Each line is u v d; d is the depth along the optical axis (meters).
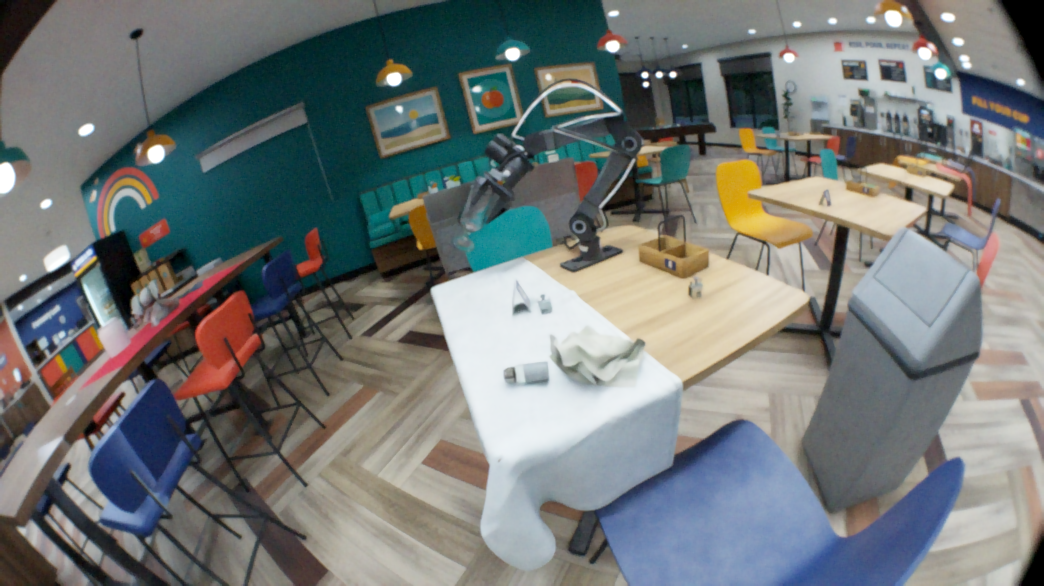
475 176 3.968
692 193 4.221
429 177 3.845
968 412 0.520
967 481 0.342
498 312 0.847
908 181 1.115
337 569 0.978
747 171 1.721
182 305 1.382
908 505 0.197
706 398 1.327
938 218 1.912
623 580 0.799
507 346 0.709
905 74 2.363
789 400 1.144
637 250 0.990
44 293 3.963
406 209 2.959
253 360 2.760
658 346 0.591
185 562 0.933
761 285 0.664
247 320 1.316
